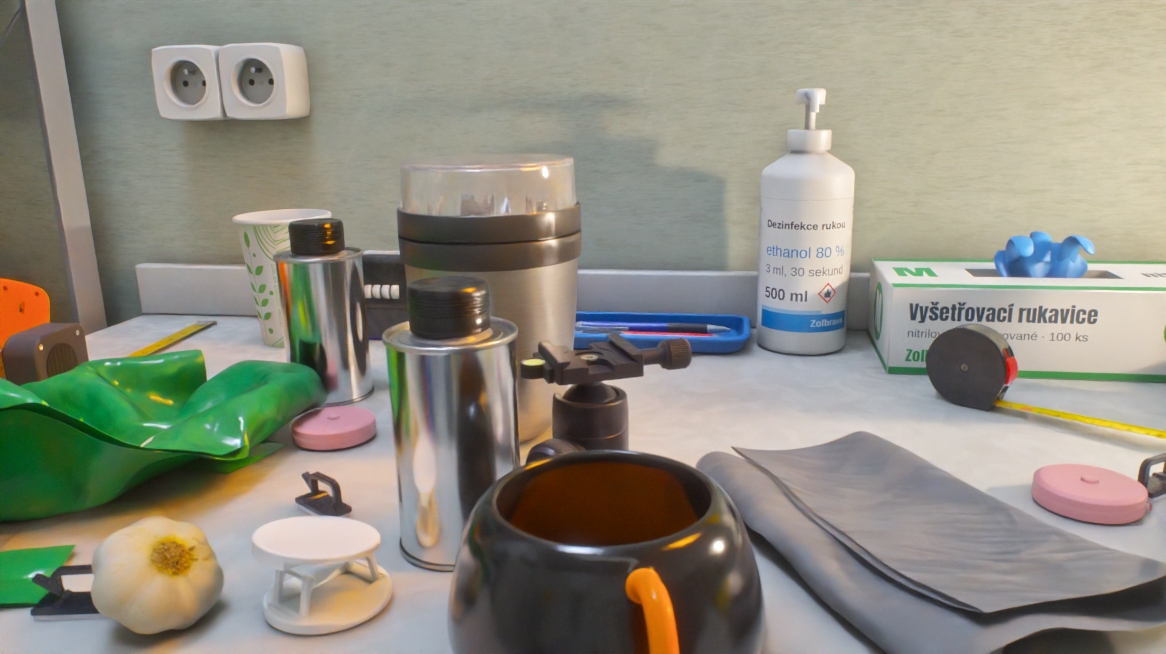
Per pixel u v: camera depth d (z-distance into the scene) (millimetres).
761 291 727
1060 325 635
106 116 870
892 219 772
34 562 404
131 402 549
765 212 708
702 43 761
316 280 595
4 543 434
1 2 858
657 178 796
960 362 590
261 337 804
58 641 354
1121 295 624
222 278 876
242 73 809
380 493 481
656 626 262
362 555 356
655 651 261
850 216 700
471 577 306
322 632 353
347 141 836
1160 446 523
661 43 767
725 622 295
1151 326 625
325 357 609
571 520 378
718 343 716
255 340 794
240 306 880
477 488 392
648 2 760
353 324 615
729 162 782
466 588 307
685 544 292
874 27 736
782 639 346
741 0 747
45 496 442
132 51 849
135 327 849
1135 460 504
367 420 553
